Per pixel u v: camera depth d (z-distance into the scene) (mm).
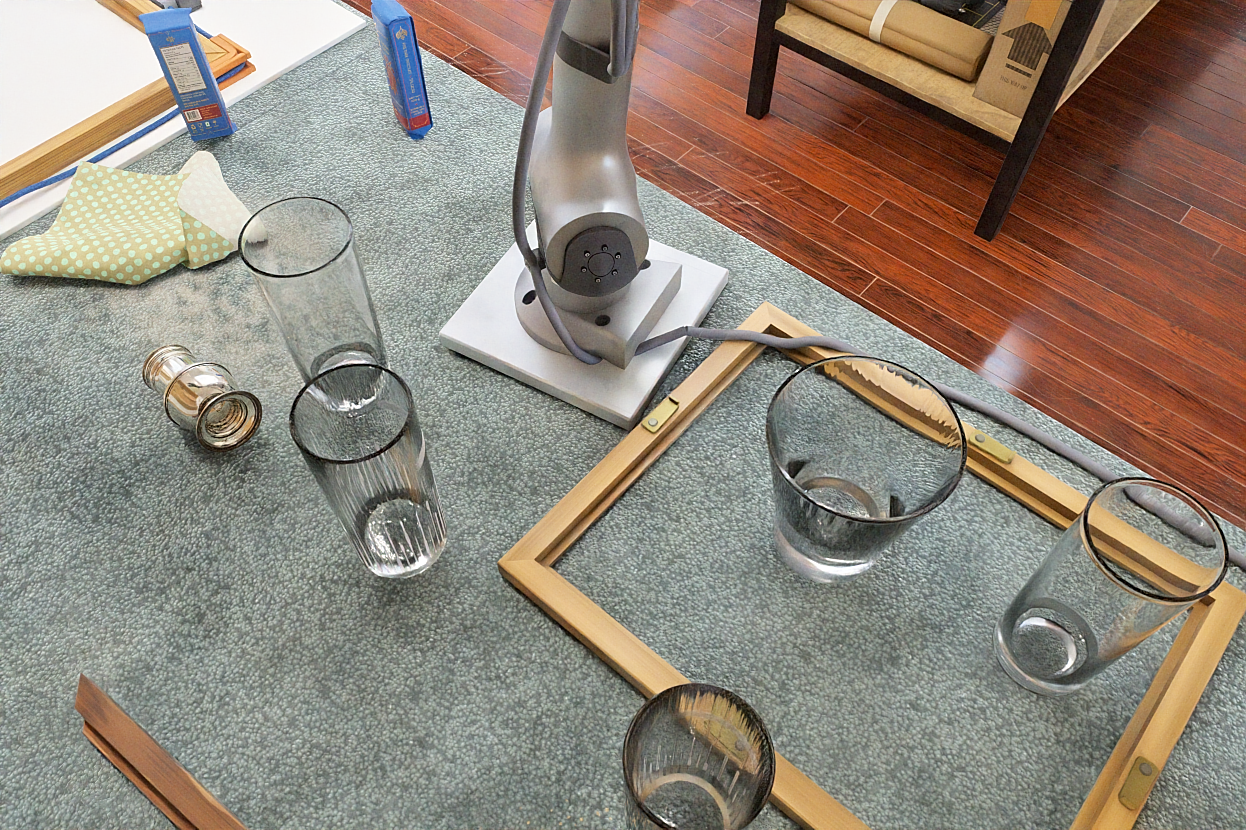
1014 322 1837
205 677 562
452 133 834
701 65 2278
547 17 2382
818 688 560
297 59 881
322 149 821
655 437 637
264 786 528
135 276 722
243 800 524
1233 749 542
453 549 609
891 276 1902
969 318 1842
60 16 916
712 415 669
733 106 2193
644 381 666
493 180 801
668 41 2330
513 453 650
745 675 565
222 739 542
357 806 522
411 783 529
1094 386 1753
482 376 686
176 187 788
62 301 724
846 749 541
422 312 720
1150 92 2231
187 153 817
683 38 2337
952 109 1819
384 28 745
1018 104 1779
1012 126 1783
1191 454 1672
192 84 776
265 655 570
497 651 572
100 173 792
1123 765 525
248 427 645
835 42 1925
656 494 633
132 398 674
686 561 606
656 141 2124
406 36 756
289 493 632
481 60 2283
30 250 723
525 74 2255
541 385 672
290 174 803
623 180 583
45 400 672
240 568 601
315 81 873
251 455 648
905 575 601
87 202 779
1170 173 2077
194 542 611
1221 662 571
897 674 565
